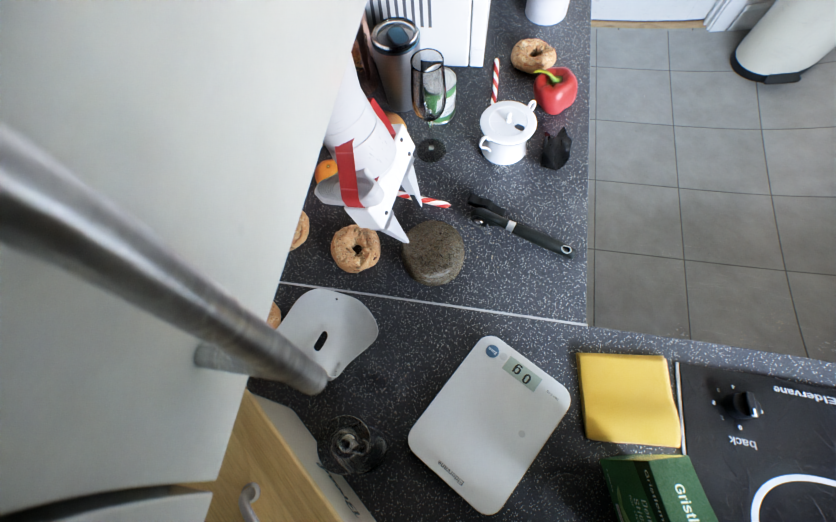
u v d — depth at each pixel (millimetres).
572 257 754
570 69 948
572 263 765
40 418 107
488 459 630
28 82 96
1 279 95
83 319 113
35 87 97
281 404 653
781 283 1644
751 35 1991
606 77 2116
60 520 120
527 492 627
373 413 687
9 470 105
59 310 107
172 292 79
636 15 2219
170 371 149
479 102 930
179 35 134
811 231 1719
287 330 741
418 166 875
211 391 176
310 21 223
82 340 114
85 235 60
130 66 118
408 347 726
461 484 619
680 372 672
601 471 631
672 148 1922
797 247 1697
